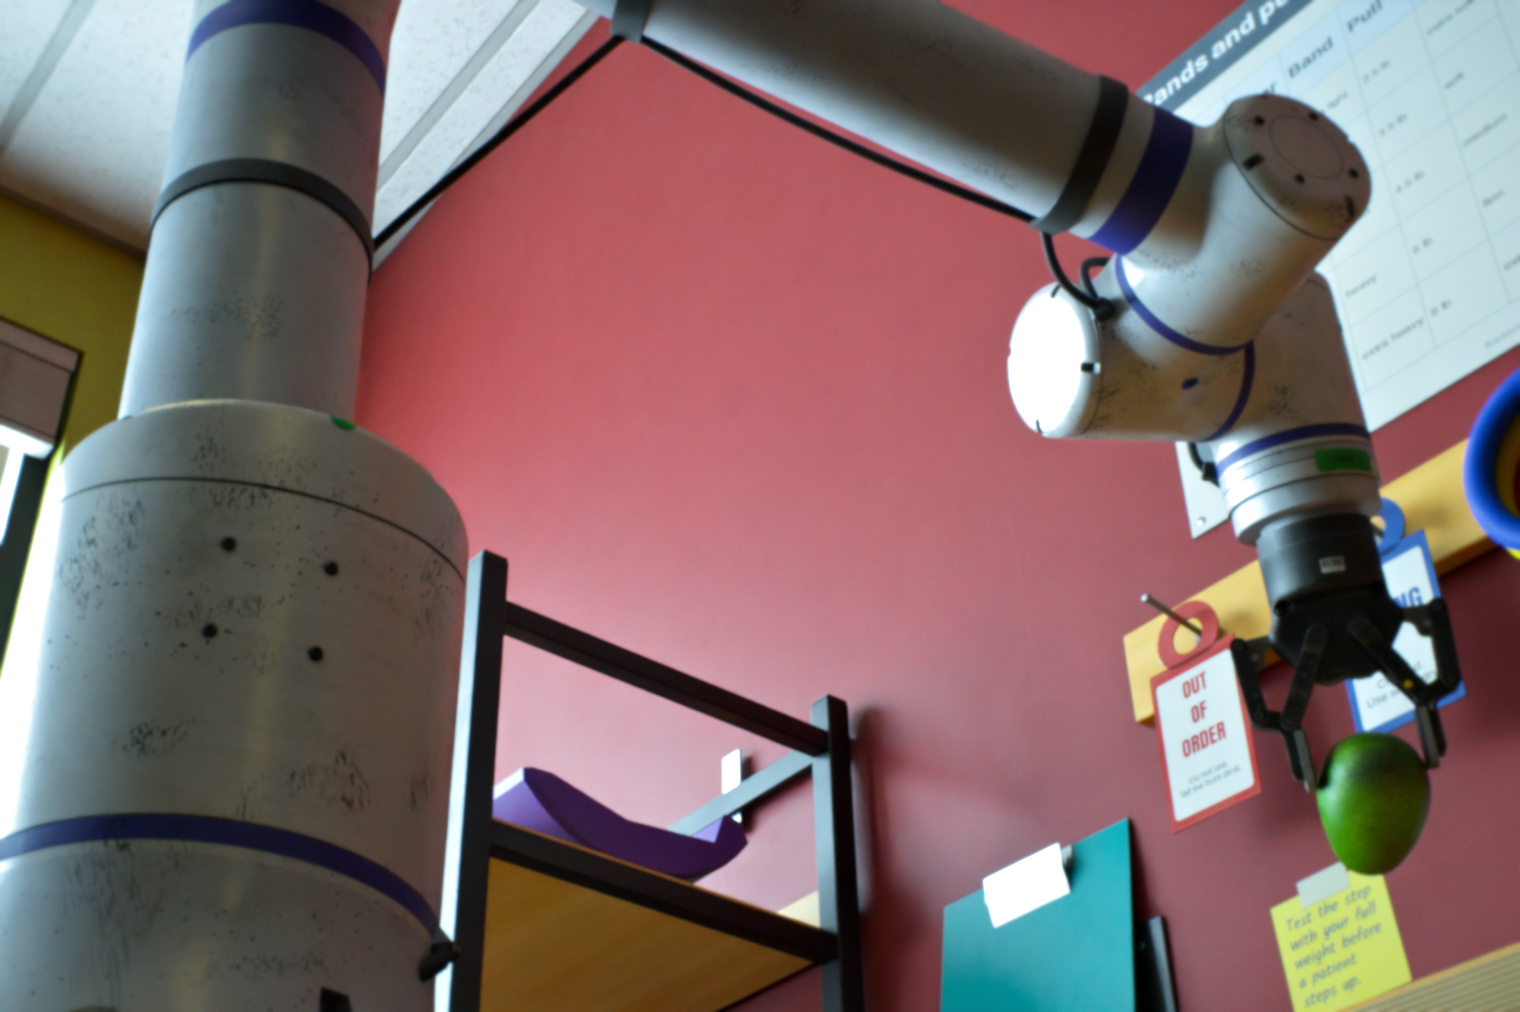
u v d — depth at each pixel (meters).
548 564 2.736
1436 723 1.201
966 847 1.807
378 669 0.631
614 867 1.715
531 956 1.896
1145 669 1.669
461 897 1.590
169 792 0.575
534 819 1.767
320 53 1.070
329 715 0.609
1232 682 1.539
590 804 1.785
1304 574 1.220
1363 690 1.430
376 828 0.604
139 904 0.553
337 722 0.609
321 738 0.603
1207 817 1.510
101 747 0.586
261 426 0.657
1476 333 1.525
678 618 2.388
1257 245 1.089
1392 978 1.386
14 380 3.502
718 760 2.203
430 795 0.639
